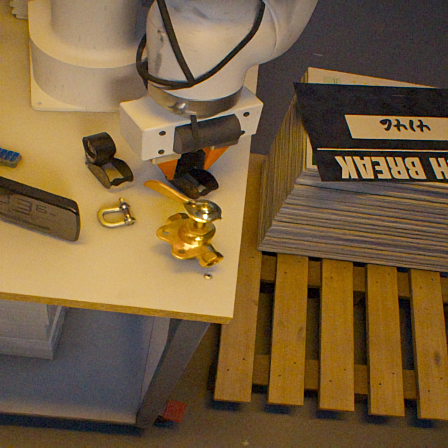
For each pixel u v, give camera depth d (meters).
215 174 0.705
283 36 0.519
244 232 1.558
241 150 0.730
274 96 2.019
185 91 0.526
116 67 0.662
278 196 1.386
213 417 1.444
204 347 1.530
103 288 0.609
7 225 0.626
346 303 1.503
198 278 0.633
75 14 0.616
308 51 2.161
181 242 0.602
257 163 1.680
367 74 2.153
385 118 1.295
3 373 1.217
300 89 1.296
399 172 1.224
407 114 1.313
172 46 0.480
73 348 1.267
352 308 1.499
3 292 0.590
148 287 0.618
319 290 1.671
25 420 1.368
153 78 0.523
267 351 1.553
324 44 2.195
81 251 0.625
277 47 0.526
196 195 0.667
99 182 0.672
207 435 1.421
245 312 1.443
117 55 0.669
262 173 1.654
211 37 0.478
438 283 1.581
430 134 1.294
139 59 0.535
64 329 1.284
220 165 0.713
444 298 1.582
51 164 0.673
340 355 1.429
